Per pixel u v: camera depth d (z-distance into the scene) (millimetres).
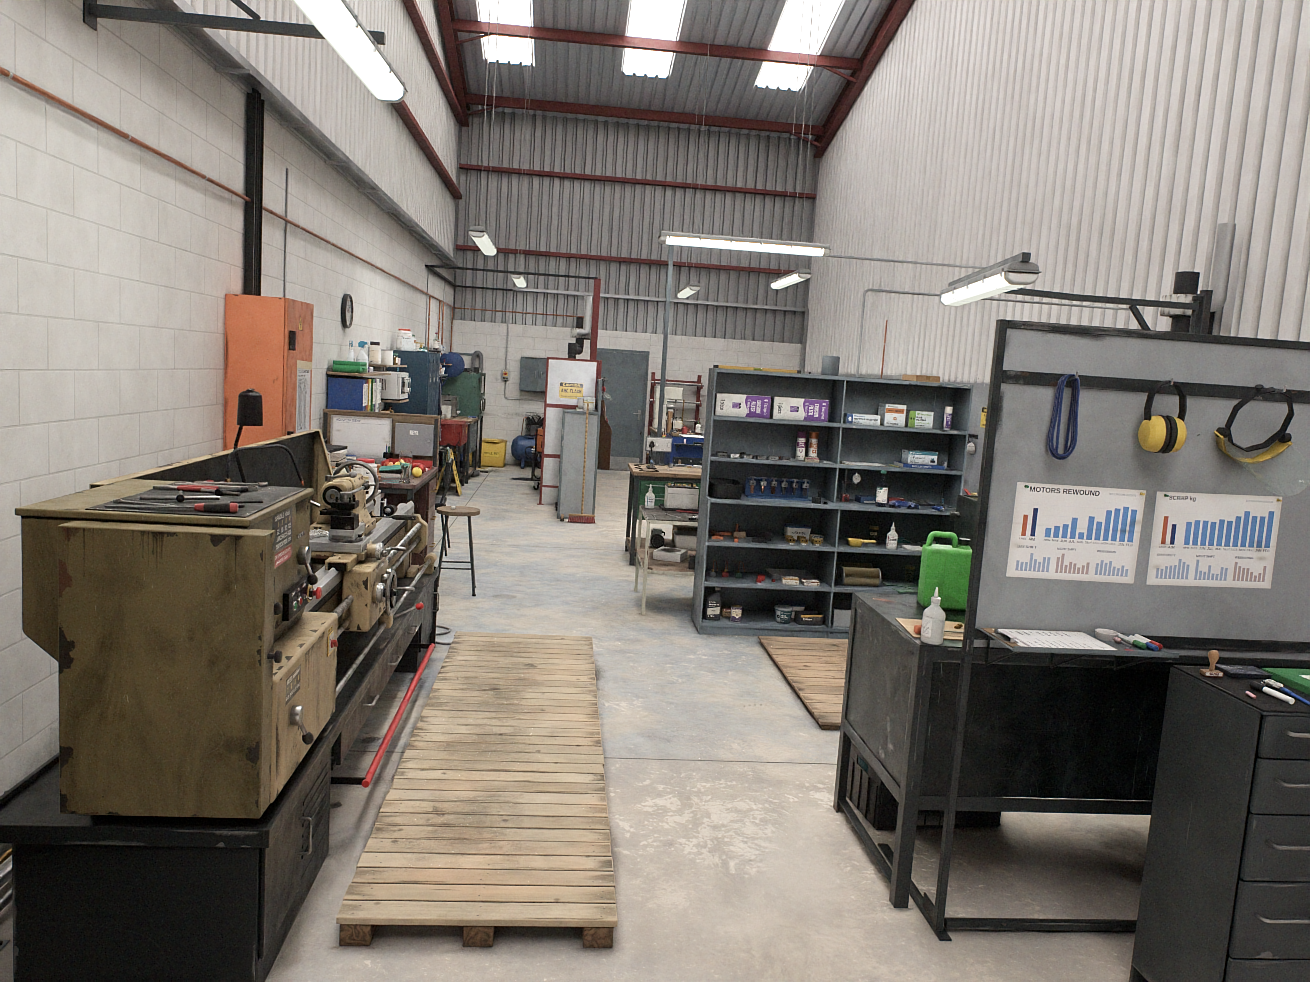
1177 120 6716
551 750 4201
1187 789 2713
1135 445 3013
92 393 4050
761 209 16629
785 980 2848
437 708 4612
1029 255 4515
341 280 8320
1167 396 3002
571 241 16377
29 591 2489
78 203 3852
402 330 10755
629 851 3551
